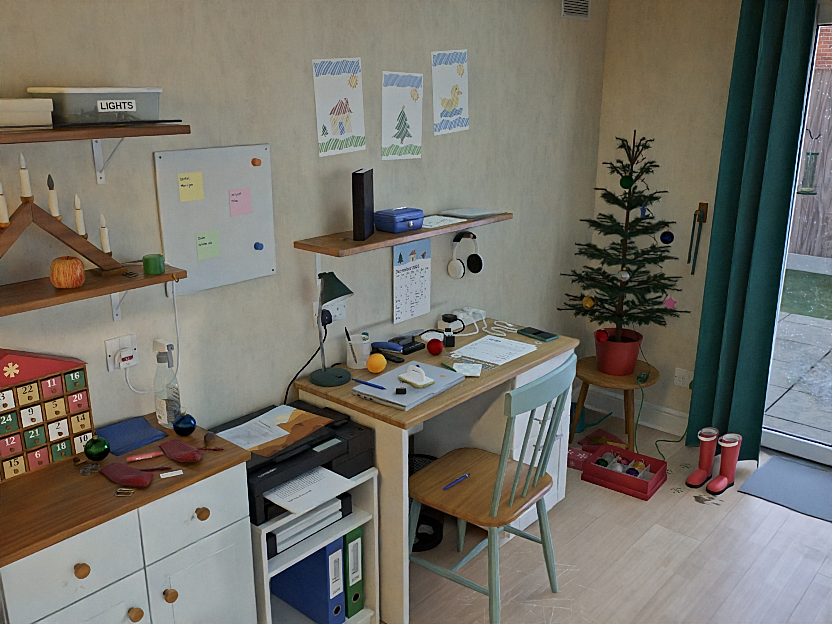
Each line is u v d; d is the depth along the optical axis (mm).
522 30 3138
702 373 3525
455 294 3140
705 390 3555
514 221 3363
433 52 2757
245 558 2006
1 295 1704
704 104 3415
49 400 1882
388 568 2428
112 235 1977
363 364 2631
